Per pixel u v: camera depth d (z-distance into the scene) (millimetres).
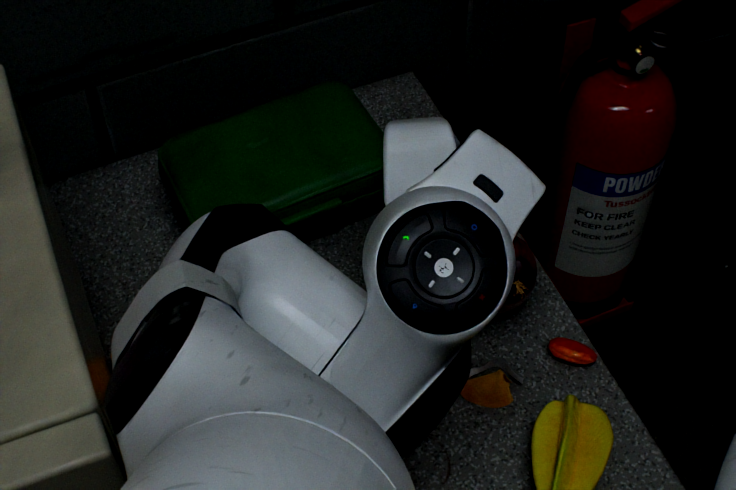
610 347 1923
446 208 534
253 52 1029
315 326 565
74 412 575
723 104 1450
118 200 1026
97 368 698
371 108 1100
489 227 537
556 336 920
